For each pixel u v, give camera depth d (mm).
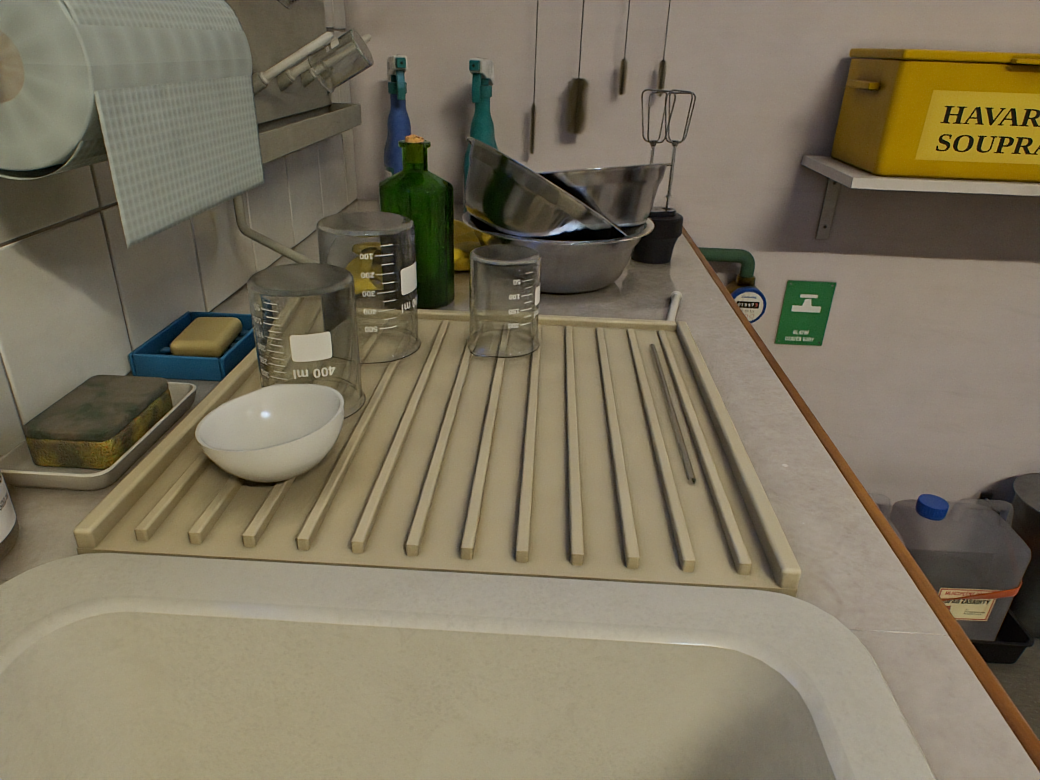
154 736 429
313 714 417
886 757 318
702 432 574
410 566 429
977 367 1536
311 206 1163
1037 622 1557
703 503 497
